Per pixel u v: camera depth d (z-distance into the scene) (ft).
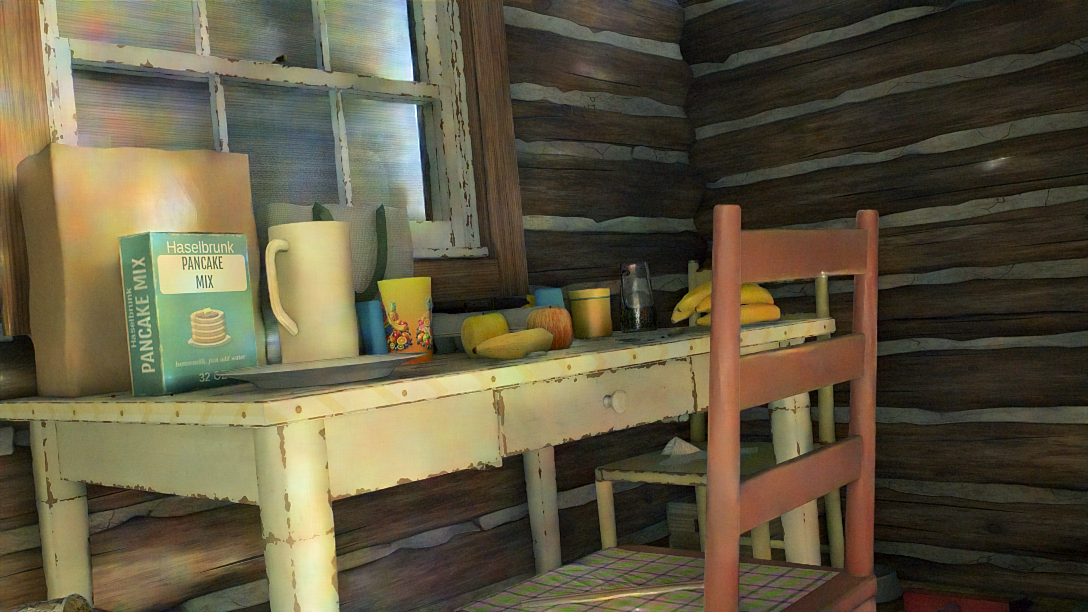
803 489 3.706
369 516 7.089
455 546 7.723
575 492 8.771
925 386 8.777
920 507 8.877
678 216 10.122
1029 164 8.077
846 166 9.239
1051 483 8.183
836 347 3.869
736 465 3.240
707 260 10.253
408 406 4.060
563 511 8.614
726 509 3.236
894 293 8.940
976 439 8.514
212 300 4.516
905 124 8.741
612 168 9.311
